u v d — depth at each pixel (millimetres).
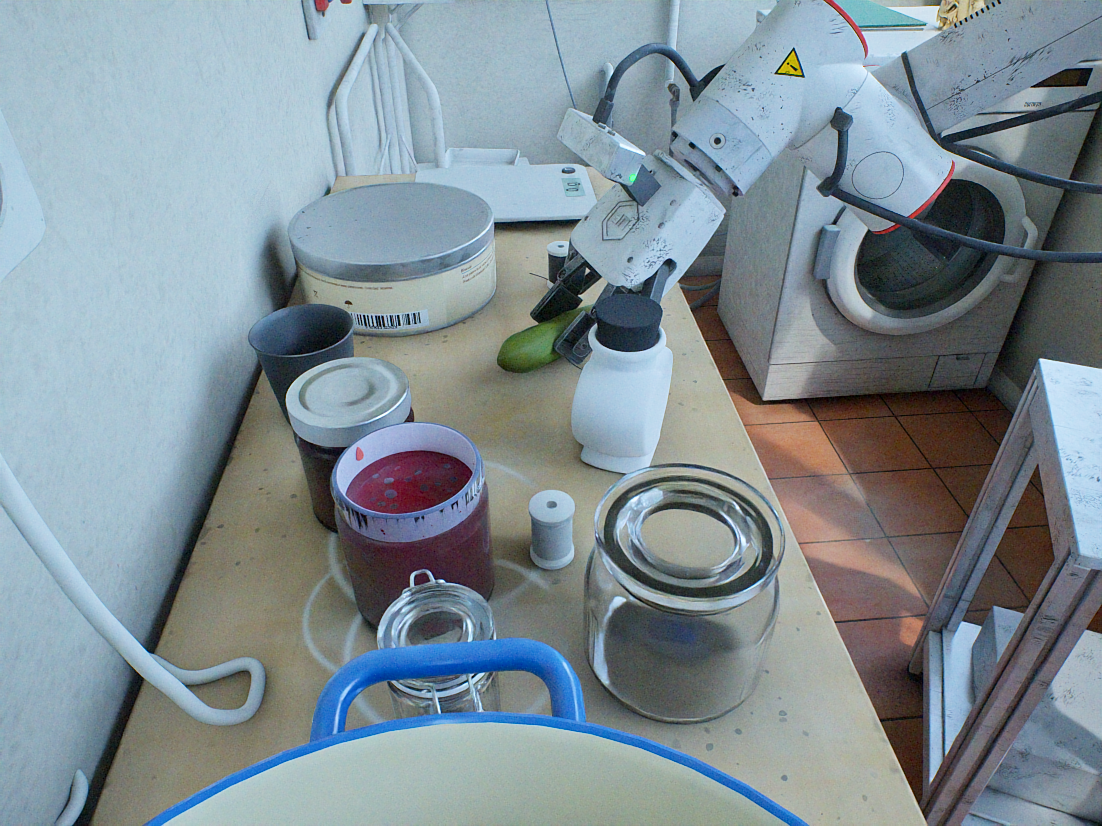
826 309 1820
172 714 404
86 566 391
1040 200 1704
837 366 1925
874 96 583
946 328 1886
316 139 976
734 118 581
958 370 1970
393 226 721
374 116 1496
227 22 659
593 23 2085
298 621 452
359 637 443
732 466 561
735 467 560
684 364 668
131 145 468
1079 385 946
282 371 553
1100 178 1637
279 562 488
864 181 603
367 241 695
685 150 602
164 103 519
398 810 201
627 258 601
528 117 2216
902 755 1240
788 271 1750
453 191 791
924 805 1059
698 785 176
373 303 682
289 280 809
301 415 454
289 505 529
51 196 379
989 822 1021
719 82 593
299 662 429
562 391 636
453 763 192
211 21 619
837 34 563
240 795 174
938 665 1212
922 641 1288
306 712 405
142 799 369
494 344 695
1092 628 1437
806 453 1841
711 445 580
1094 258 561
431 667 216
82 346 400
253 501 533
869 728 398
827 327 1850
